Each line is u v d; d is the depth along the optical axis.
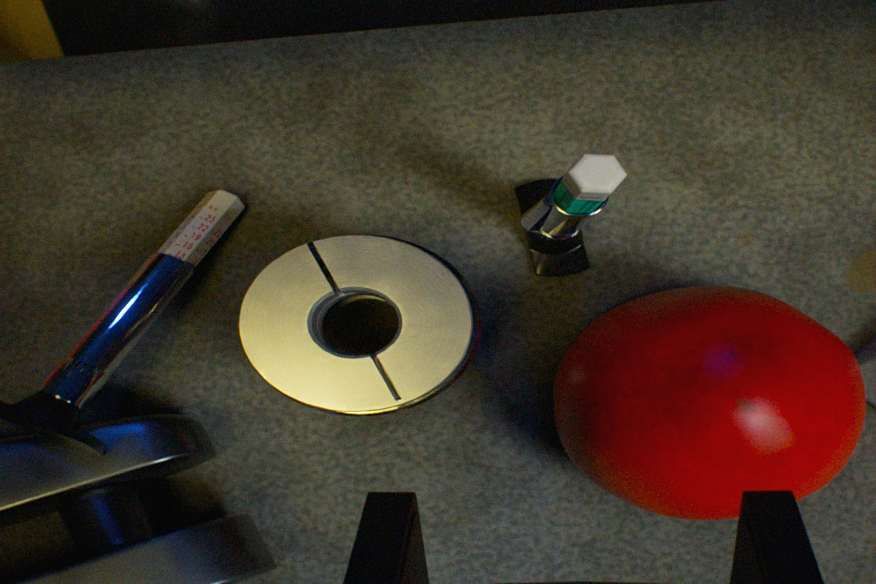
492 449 0.225
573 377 0.193
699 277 0.228
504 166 0.229
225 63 0.230
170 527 0.223
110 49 0.184
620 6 0.185
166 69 0.230
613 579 0.223
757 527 0.088
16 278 0.226
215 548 0.192
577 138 0.229
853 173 0.230
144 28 0.182
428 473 0.224
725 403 0.174
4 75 0.229
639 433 0.180
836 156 0.230
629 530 0.224
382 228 0.228
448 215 0.228
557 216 0.184
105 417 0.224
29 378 0.225
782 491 0.092
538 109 0.230
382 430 0.225
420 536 0.098
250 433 0.225
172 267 0.210
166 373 0.225
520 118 0.230
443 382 0.188
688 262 0.228
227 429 0.225
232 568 0.192
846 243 0.228
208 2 0.178
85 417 0.224
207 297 0.226
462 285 0.189
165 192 0.228
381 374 0.178
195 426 0.209
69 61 0.230
